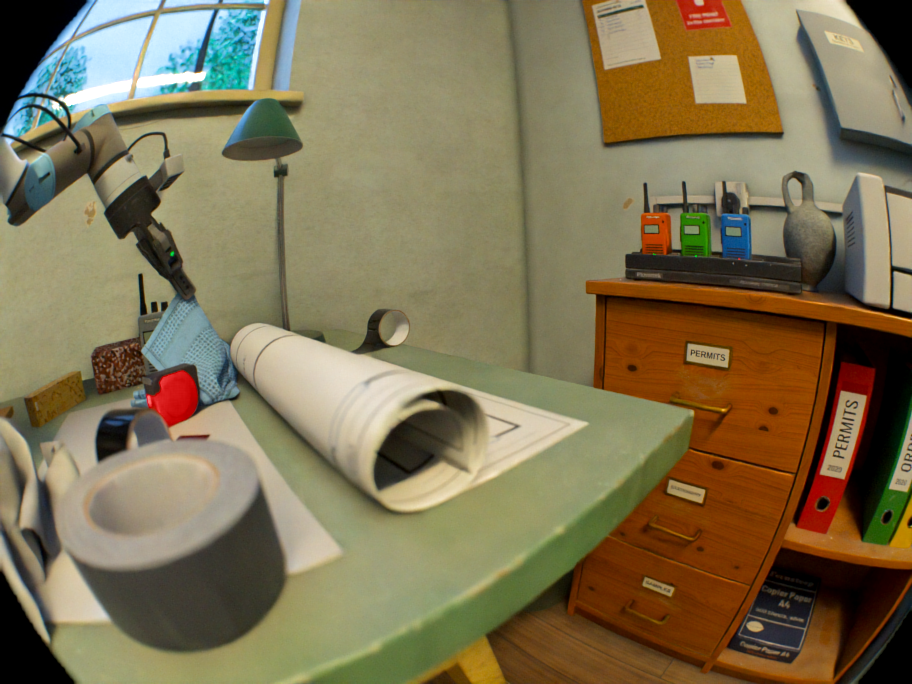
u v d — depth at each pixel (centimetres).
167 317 42.0
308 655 11.7
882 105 31.3
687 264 62.0
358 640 12.9
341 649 12.3
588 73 100.6
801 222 54.6
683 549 64.7
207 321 45.2
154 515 16.6
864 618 34.2
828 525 44.8
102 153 27.2
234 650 11.0
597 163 107.8
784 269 49.1
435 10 94.0
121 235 33.5
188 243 67.3
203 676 9.0
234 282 75.9
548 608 94.0
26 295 40.3
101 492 13.1
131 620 8.5
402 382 23.3
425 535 20.4
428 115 101.0
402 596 15.8
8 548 5.5
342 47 79.5
